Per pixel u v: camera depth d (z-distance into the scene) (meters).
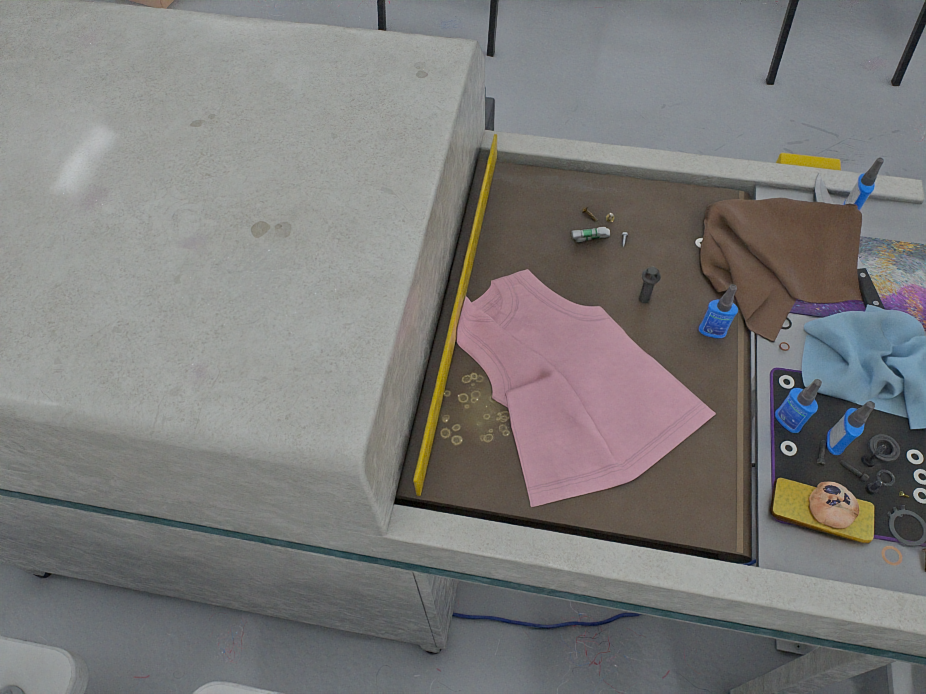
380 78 1.042
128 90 1.042
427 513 0.963
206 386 0.804
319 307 0.852
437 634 1.452
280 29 1.101
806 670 1.222
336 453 0.767
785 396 1.042
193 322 0.845
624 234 1.188
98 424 0.800
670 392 1.053
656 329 1.108
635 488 0.986
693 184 1.268
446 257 1.093
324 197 0.935
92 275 0.882
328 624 1.587
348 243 0.897
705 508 0.970
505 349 1.084
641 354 1.084
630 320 1.117
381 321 0.840
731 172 1.244
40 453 0.914
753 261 1.149
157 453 0.832
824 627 0.928
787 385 1.048
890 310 1.061
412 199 0.930
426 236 0.918
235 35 1.097
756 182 1.239
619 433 1.023
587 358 1.083
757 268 1.141
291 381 0.804
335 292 0.861
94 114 1.020
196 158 0.974
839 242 1.145
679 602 0.953
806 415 0.970
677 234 1.196
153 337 0.837
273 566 1.209
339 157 0.968
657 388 1.056
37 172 0.968
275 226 0.913
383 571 1.102
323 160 0.966
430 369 1.083
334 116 1.007
